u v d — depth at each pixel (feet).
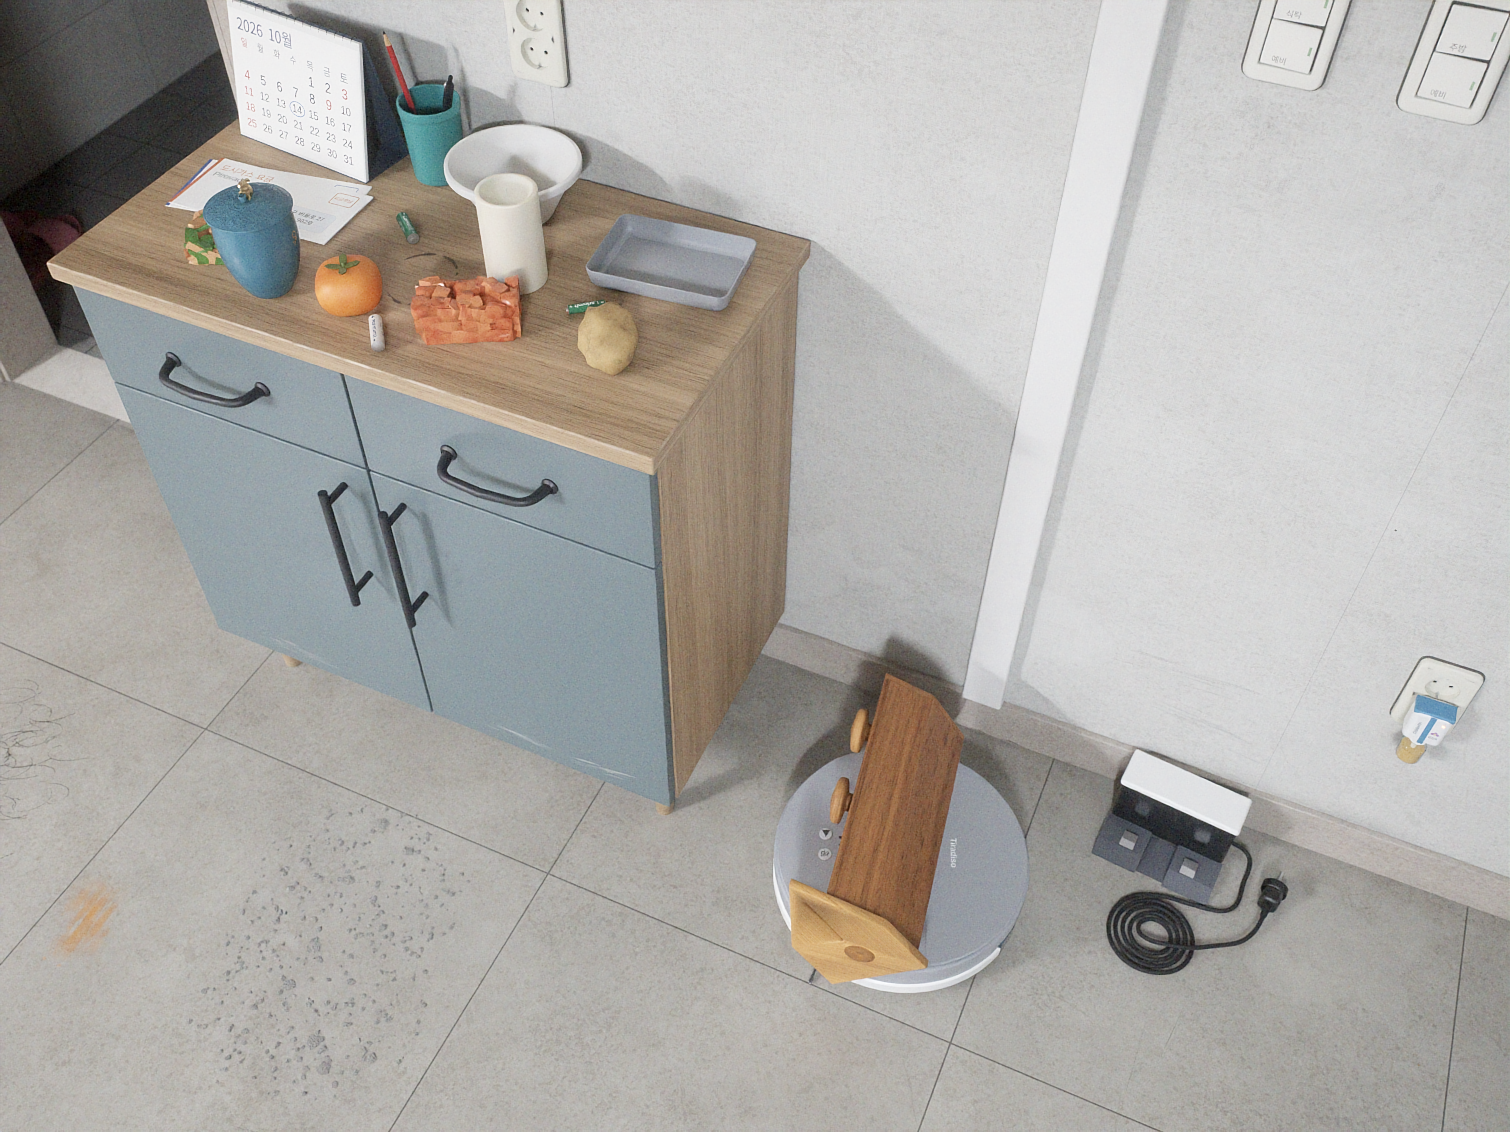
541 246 5.096
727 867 6.541
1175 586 5.896
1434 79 4.063
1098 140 4.584
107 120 10.756
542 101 5.520
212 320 5.073
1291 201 4.531
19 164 10.141
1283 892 6.381
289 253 4.980
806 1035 6.002
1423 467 5.006
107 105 10.710
